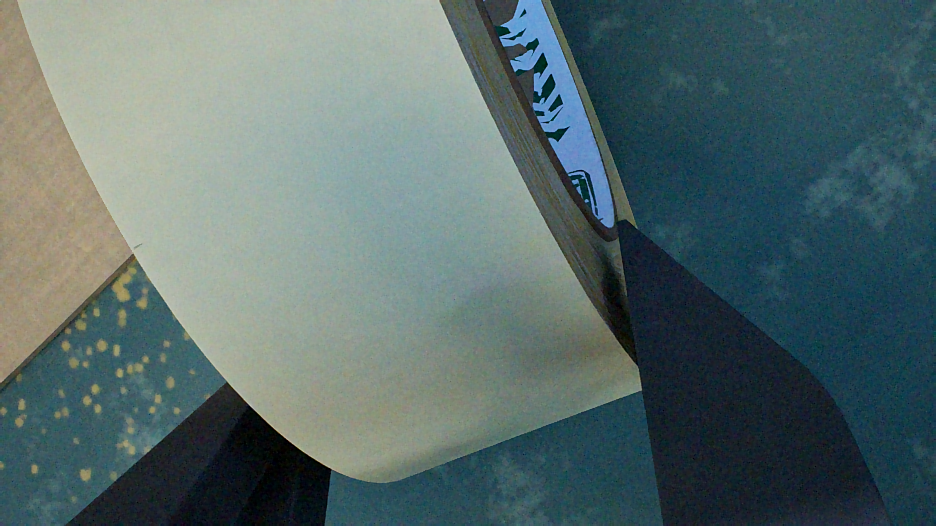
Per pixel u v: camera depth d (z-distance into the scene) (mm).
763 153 239
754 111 238
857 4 232
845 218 236
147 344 278
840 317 239
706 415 114
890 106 232
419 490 265
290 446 169
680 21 240
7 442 289
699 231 243
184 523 140
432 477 264
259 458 157
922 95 231
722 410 114
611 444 253
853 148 235
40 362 285
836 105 235
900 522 240
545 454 257
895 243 235
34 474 288
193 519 141
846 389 240
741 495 101
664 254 150
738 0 237
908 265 234
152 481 147
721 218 242
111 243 271
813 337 240
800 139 237
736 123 240
